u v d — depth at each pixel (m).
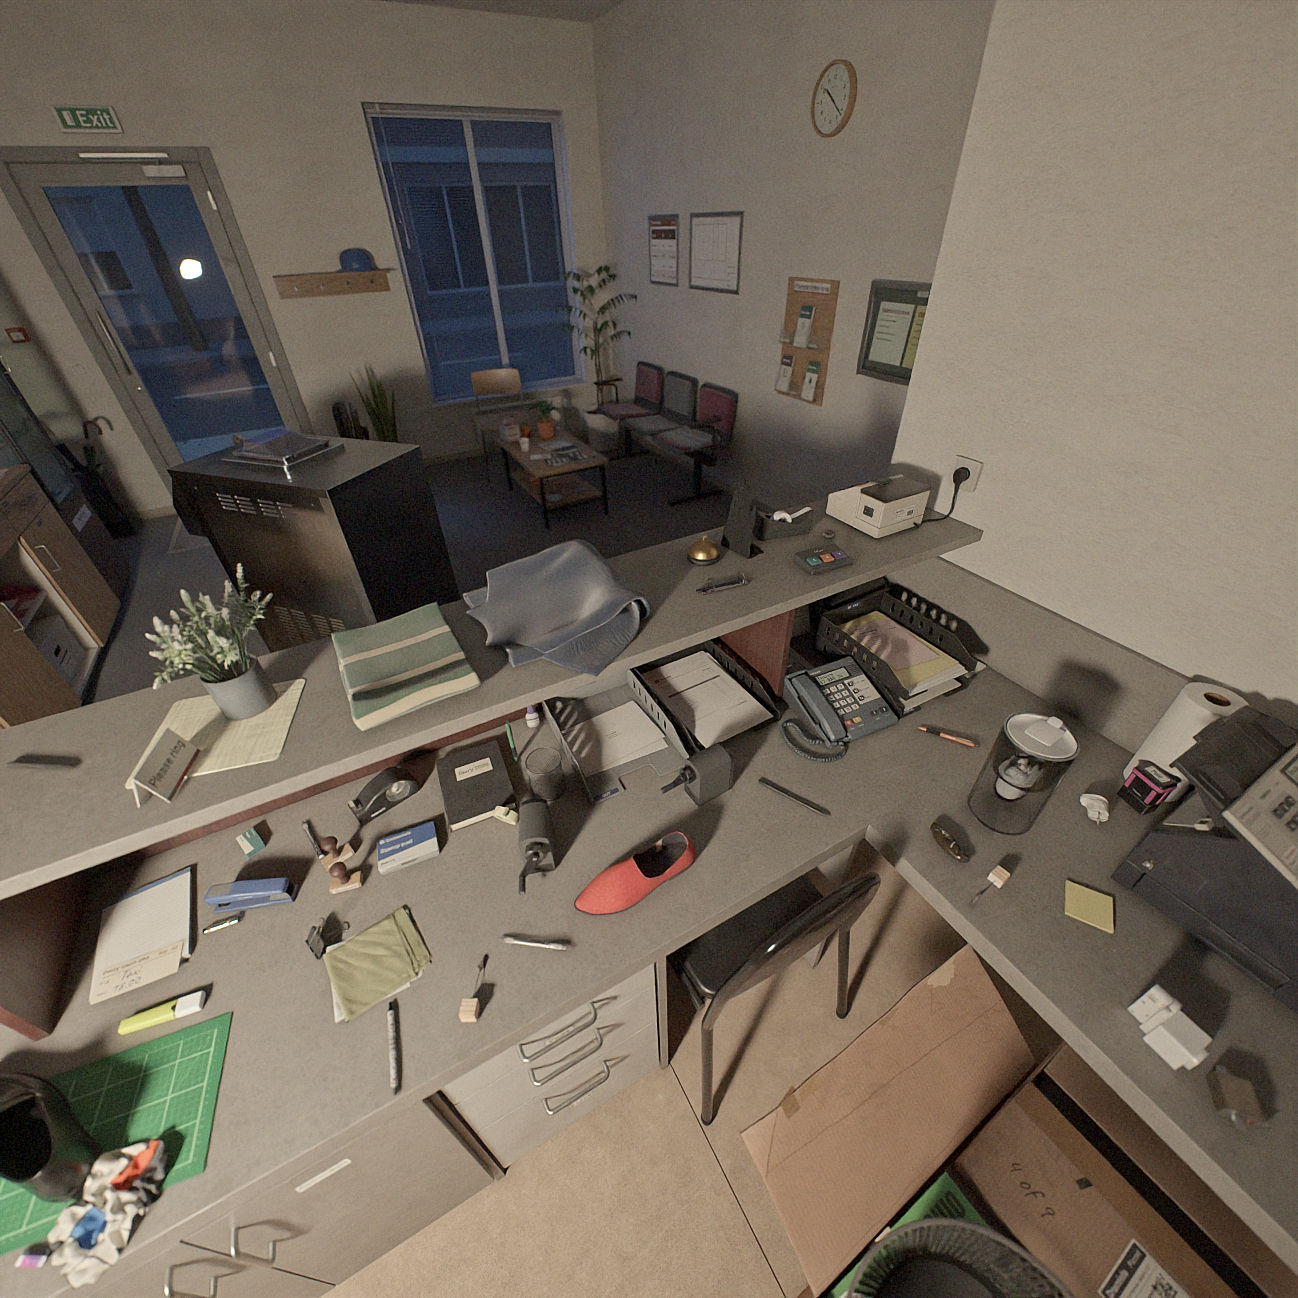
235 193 3.834
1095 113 1.069
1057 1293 0.877
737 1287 1.175
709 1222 1.255
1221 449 1.064
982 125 1.239
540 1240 1.239
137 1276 0.766
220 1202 0.768
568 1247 1.229
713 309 4.070
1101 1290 0.846
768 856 1.166
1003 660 1.583
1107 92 1.045
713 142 3.559
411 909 1.095
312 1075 0.881
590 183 4.809
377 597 2.250
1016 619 1.512
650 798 1.291
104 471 4.121
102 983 0.984
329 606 2.323
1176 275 1.043
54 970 0.985
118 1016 0.954
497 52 4.099
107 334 3.844
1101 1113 0.946
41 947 0.975
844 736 1.396
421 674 1.071
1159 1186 0.871
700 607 1.268
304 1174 0.839
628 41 3.962
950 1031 1.099
